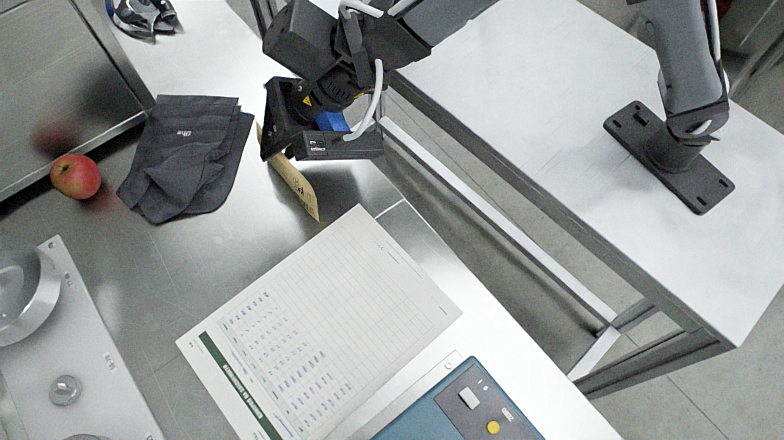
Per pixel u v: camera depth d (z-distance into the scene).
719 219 0.651
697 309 0.596
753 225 0.647
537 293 1.556
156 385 0.587
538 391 0.585
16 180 0.675
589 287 1.565
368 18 0.507
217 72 0.810
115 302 0.634
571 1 0.840
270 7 1.040
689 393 1.417
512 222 1.668
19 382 0.580
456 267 0.656
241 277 0.650
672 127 0.594
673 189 0.666
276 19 0.533
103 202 0.700
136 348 0.607
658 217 0.653
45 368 0.587
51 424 0.559
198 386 0.587
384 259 0.660
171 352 0.605
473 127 0.719
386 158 1.784
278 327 0.619
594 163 0.691
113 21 0.862
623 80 0.760
